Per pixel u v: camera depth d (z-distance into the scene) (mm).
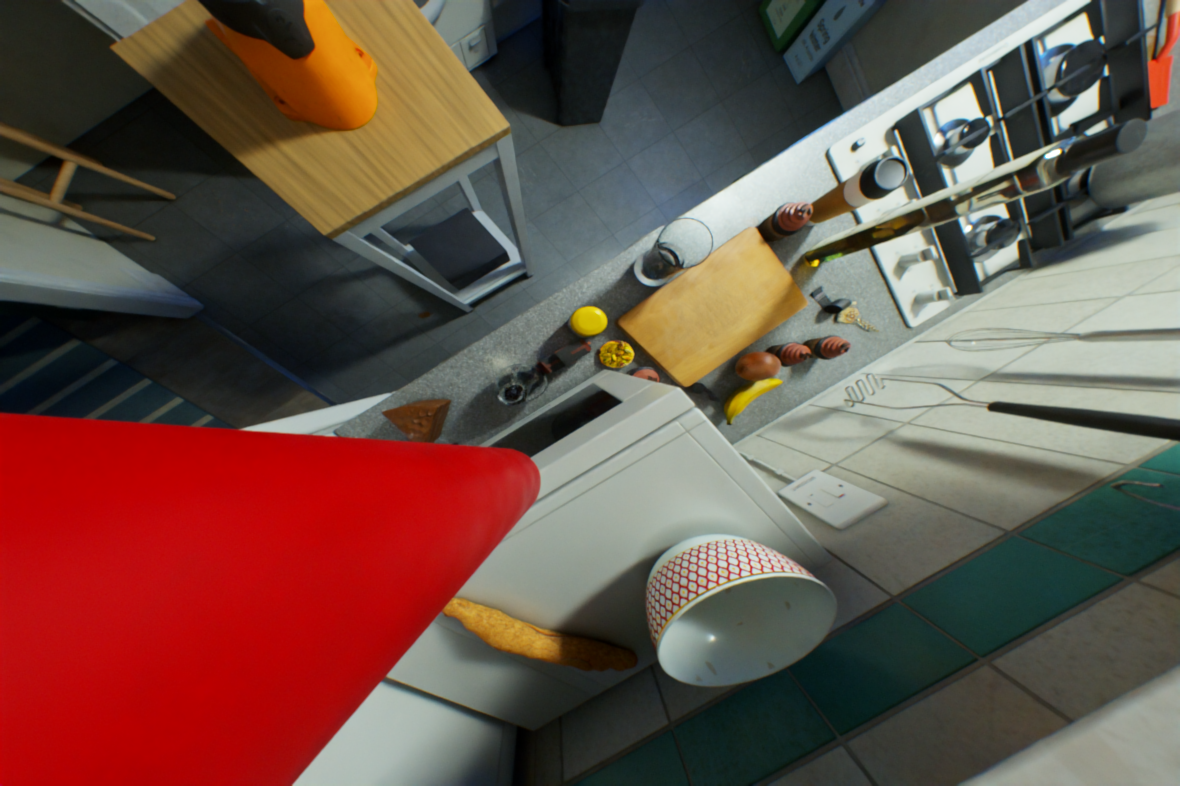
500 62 998
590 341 439
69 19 723
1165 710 55
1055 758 57
